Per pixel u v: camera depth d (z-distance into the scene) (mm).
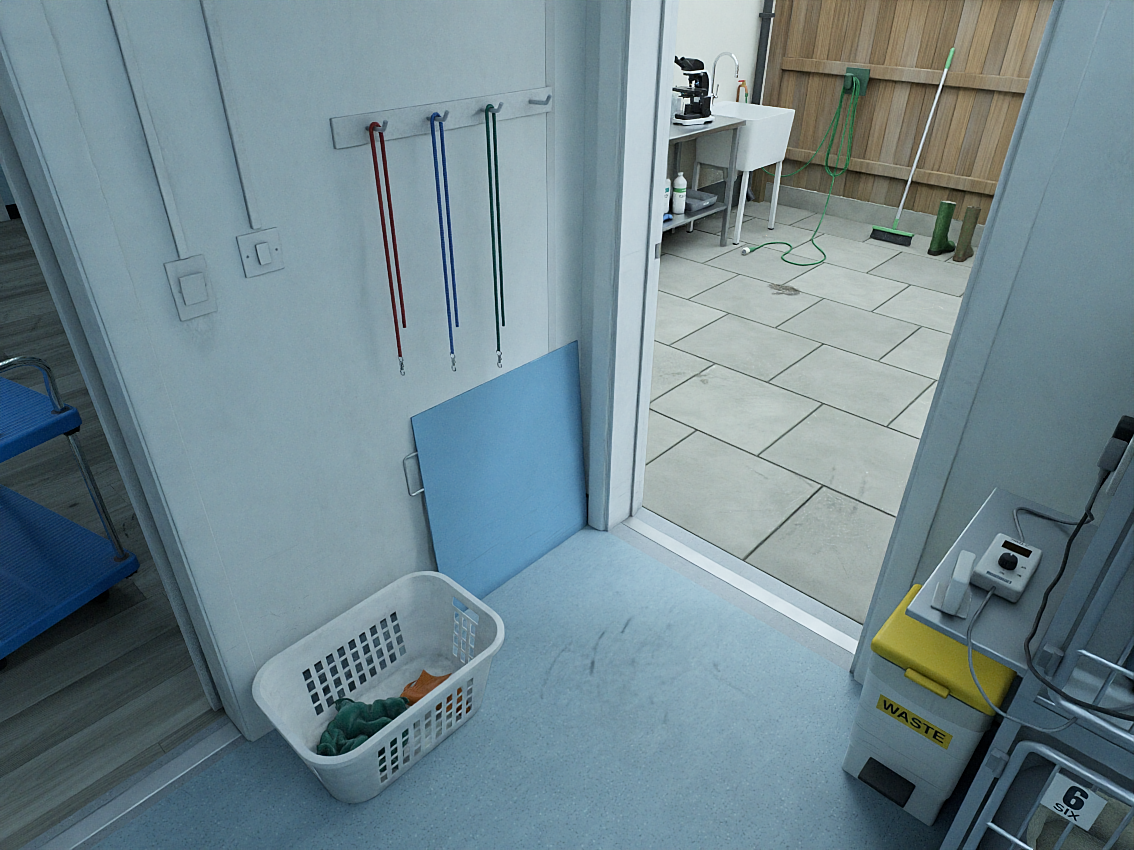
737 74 5198
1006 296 1483
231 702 1916
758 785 1874
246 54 1351
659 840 1755
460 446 2133
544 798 1841
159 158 1296
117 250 1299
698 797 1846
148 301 1382
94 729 1997
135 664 2181
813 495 2903
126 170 1278
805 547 2637
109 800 1830
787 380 3685
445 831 1770
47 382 1949
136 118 1261
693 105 4862
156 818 1792
